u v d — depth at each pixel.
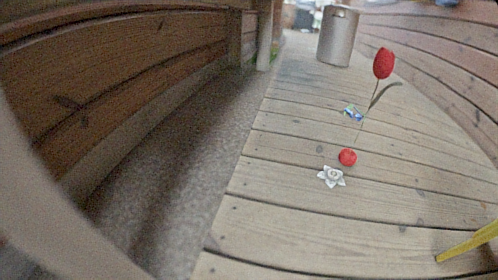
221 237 0.291
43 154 0.219
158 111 0.541
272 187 0.374
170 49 0.516
